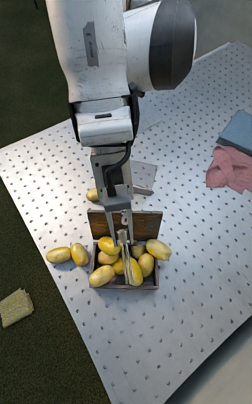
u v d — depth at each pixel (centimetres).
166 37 25.5
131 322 73.7
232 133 105.2
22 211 91.7
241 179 97.9
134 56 27.5
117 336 70.9
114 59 22.9
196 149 107.1
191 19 25.8
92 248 84.2
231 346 77.1
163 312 74.0
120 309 74.4
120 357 68.5
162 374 66.7
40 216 90.8
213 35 238.9
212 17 231.9
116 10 21.5
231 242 85.2
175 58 26.7
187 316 73.5
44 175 100.2
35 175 100.2
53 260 77.3
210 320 73.0
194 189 96.5
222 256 82.7
